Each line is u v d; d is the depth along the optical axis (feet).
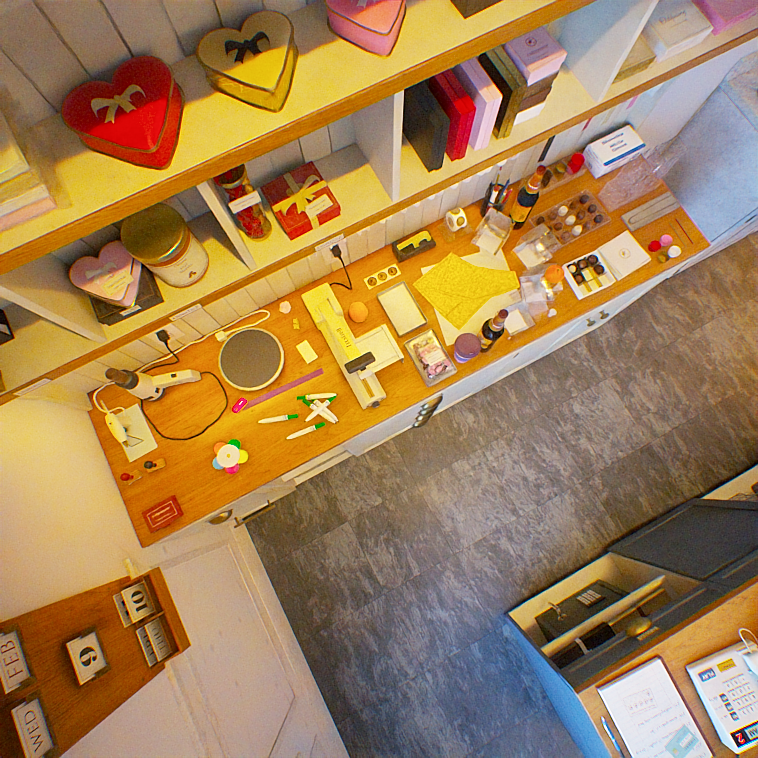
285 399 4.659
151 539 4.382
